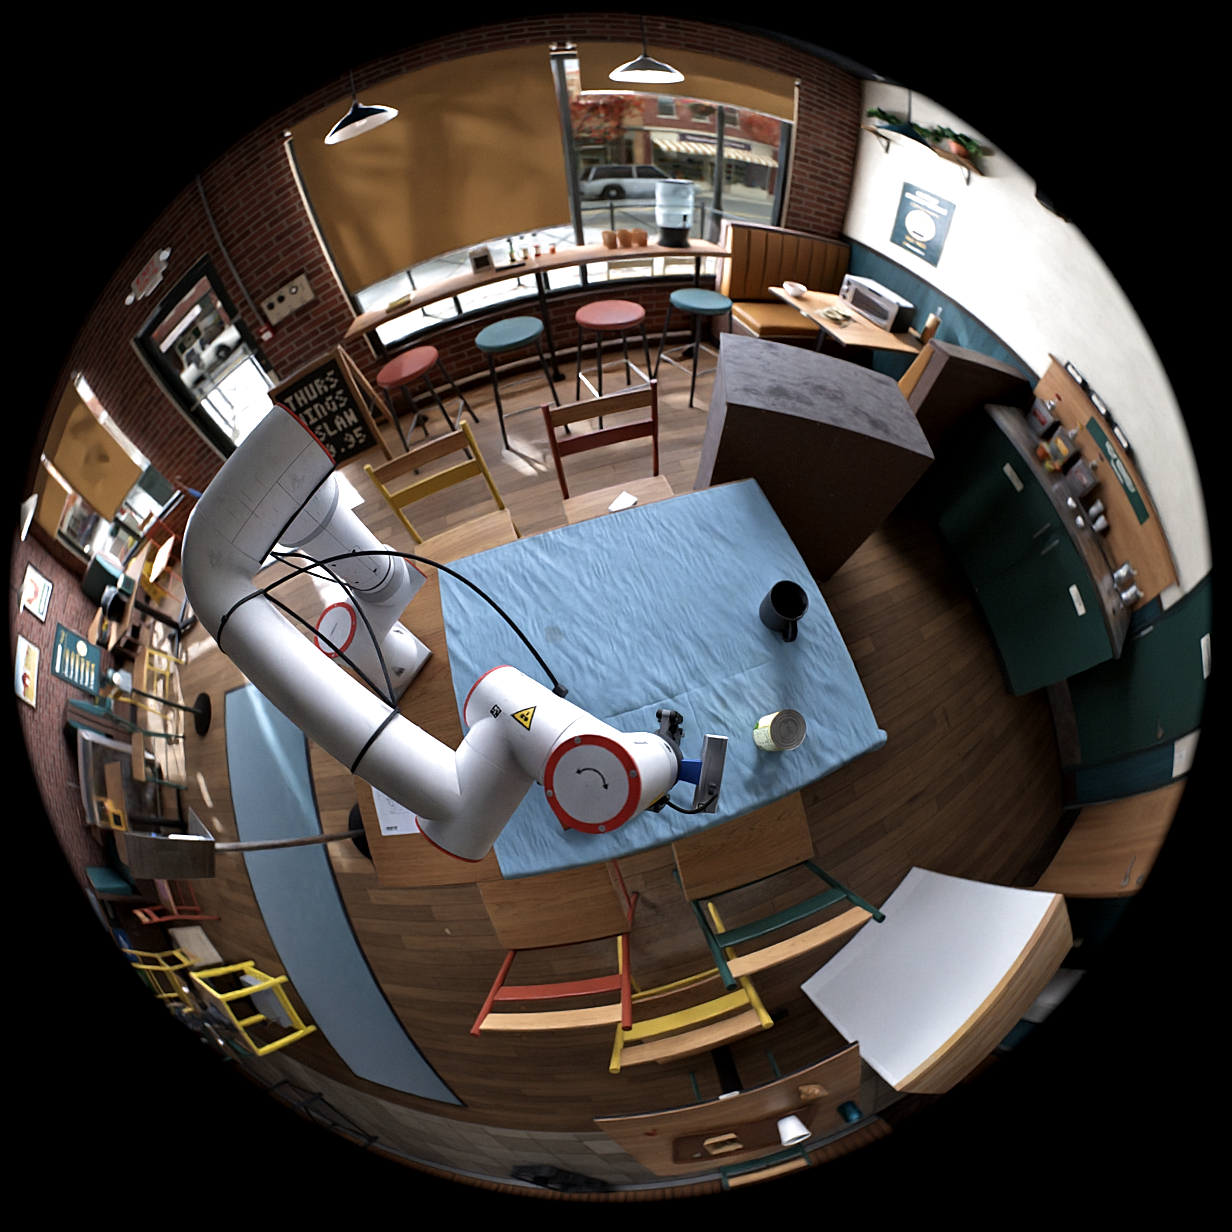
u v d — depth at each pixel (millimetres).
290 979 776
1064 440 711
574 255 1461
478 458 1099
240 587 246
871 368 2101
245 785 1307
